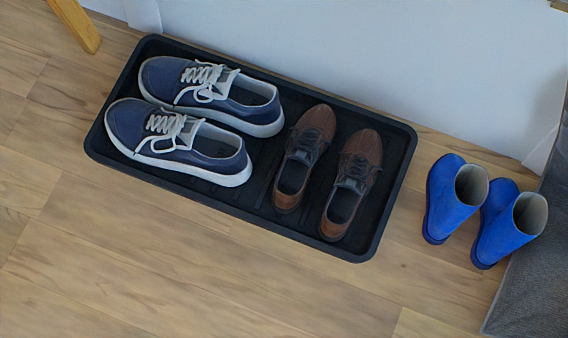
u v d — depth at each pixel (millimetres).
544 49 799
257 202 1013
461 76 909
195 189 1024
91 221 1015
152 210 1020
